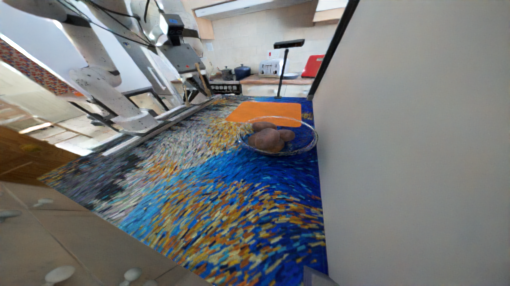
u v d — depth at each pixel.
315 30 1.051
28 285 0.209
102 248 0.369
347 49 0.402
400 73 0.161
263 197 0.277
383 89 0.182
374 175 0.152
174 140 0.496
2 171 0.566
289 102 0.768
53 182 0.355
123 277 0.293
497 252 0.064
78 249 0.325
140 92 1.345
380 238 0.122
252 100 0.849
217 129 0.547
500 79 0.080
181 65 0.317
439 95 0.110
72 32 0.327
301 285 0.170
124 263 0.343
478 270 0.067
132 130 0.510
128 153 0.445
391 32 0.205
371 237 0.132
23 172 0.612
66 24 0.307
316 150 0.392
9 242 0.272
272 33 1.158
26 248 0.273
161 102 1.591
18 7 0.231
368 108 0.203
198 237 0.223
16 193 0.480
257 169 0.344
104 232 0.454
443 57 0.117
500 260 0.062
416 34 0.155
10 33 0.684
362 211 0.153
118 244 0.416
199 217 0.251
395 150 0.135
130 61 1.177
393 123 0.148
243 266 0.189
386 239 0.117
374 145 0.166
